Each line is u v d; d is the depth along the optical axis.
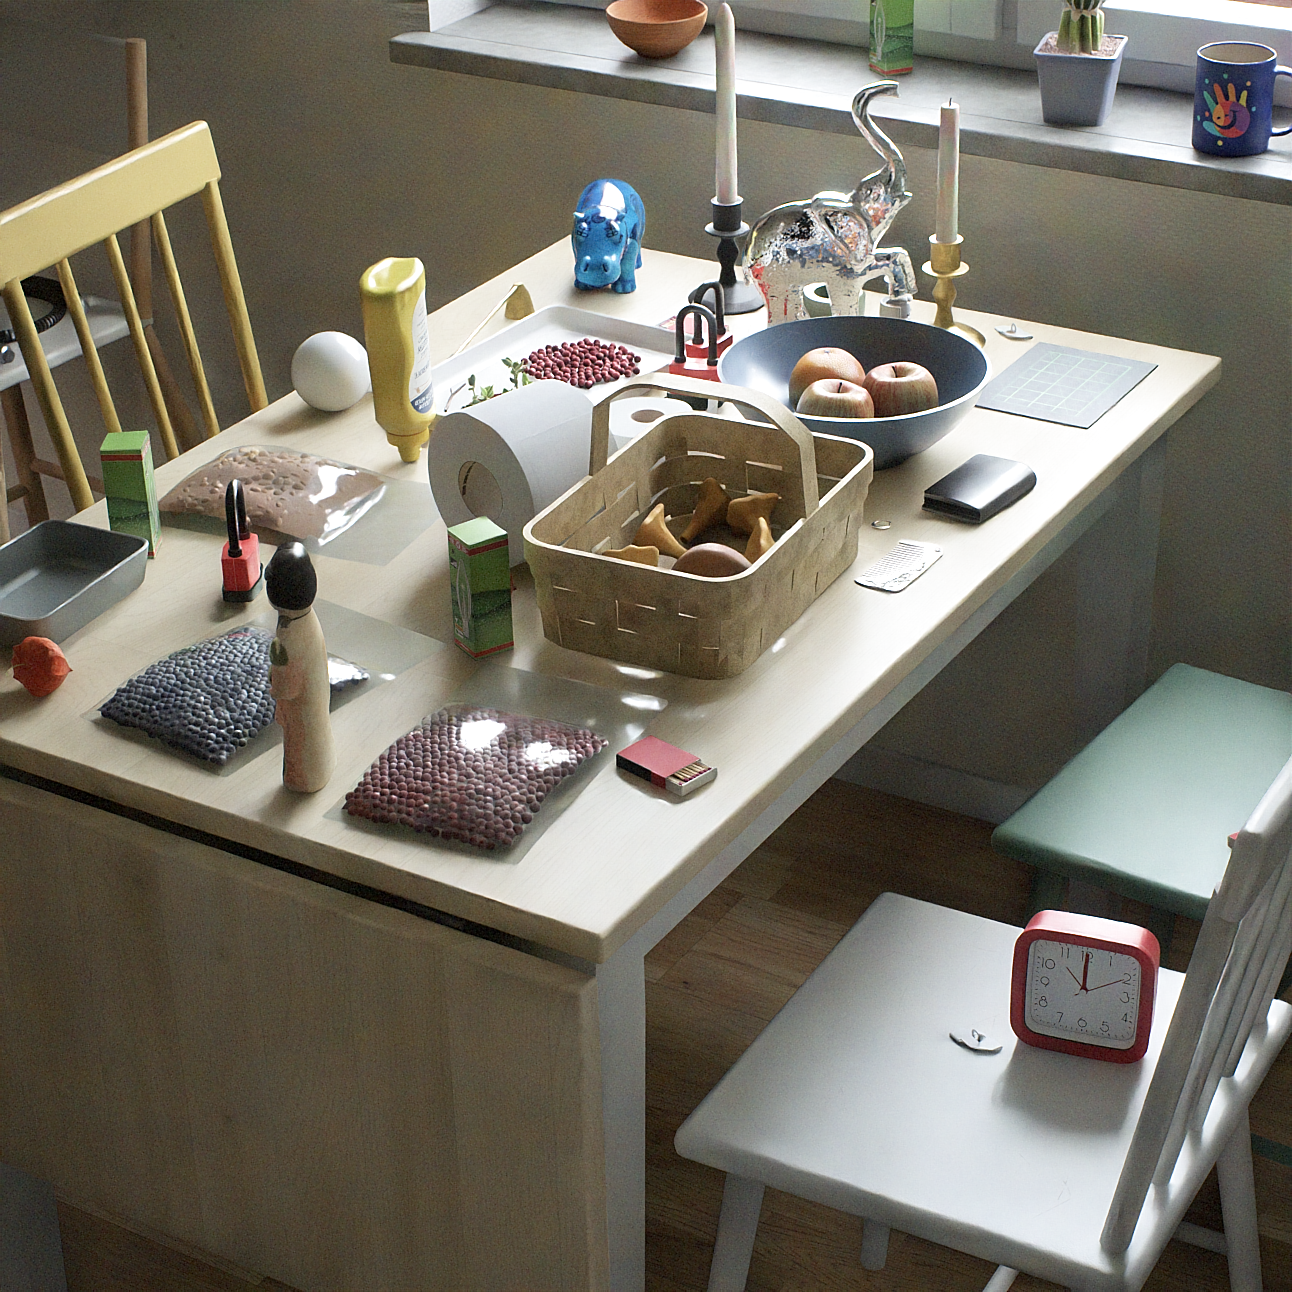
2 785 2.181
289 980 2.075
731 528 2.454
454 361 2.800
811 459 2.269
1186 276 2.974
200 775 2.128
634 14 3.286
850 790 3.496
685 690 2.228
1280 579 3.071
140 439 2.428
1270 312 2.940
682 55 3.254
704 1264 2.715
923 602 2.353
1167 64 3.051
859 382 2.629
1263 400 2.989
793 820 3.436
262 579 2.393
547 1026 1.944
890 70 3.155
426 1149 2.074
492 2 3.469
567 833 2.041
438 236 3.501
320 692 2.081
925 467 2.595
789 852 3.371
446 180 3.456
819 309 2.888
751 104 3.113
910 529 2.479
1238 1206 2.384
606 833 2.040
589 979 1.928
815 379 2.618
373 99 3.462
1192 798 2.602
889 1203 2.102
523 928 1.958
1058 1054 2.257
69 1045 2.262
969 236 3.094
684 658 2.236
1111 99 2.999
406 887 2.006
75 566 2.445
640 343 2.868
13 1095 2.337
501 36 3.344
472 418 2.372
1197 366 2.793
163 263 3.152
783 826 3.424
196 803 2.094
